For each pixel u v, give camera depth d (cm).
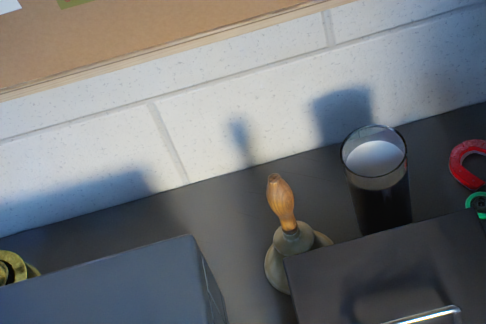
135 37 87.6
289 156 108.1
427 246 84.5
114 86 93.7
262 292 97.4
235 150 105.3
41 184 103.6
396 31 95.2
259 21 88.4
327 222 101.0
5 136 96.5
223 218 104.2
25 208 106.4
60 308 84.3
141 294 83.4
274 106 100.7
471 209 85.9
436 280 82.3
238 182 106.9
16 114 94.2
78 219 108.6
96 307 83.6
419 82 102.1
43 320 84.0
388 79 100.8
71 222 108.5
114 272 85.5
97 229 107.1
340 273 84.7
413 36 96.2
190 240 85.9
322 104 101.9
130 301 83.2
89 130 98.1
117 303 83.3
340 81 99.5
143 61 89.6
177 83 95.0
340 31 93.6
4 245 108.5
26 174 101.8
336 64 97.3
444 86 103.5
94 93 93.9
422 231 85.6
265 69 95.9
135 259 85.8
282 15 88.4
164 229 105.0
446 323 79.7
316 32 93.1
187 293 82.4
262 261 99.7
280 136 104.9
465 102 106.4
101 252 105.0
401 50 97.6
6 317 85.0
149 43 88.5
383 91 102.2
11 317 84.9
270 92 98.8
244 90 97.8
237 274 99.4
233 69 95.0
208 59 93.2
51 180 103.4
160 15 86.0
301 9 88.2
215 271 100.2
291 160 107.2
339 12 91.6
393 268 83.9
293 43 93.7
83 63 89.0
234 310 96.8
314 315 82.7
